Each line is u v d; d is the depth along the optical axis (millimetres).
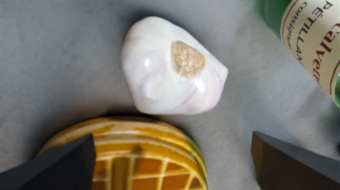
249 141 309
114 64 174
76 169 74
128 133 192
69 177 69
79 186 76
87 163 84
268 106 289
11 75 128
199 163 257
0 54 116
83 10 139
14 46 121
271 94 280
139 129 199
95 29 151
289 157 88
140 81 142
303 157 87
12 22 113
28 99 145
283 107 302
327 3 168
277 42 242
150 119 216
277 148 95
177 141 225
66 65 152
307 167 80
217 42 211
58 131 174
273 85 273
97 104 183
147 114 216
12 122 144
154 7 166
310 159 85
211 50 212
